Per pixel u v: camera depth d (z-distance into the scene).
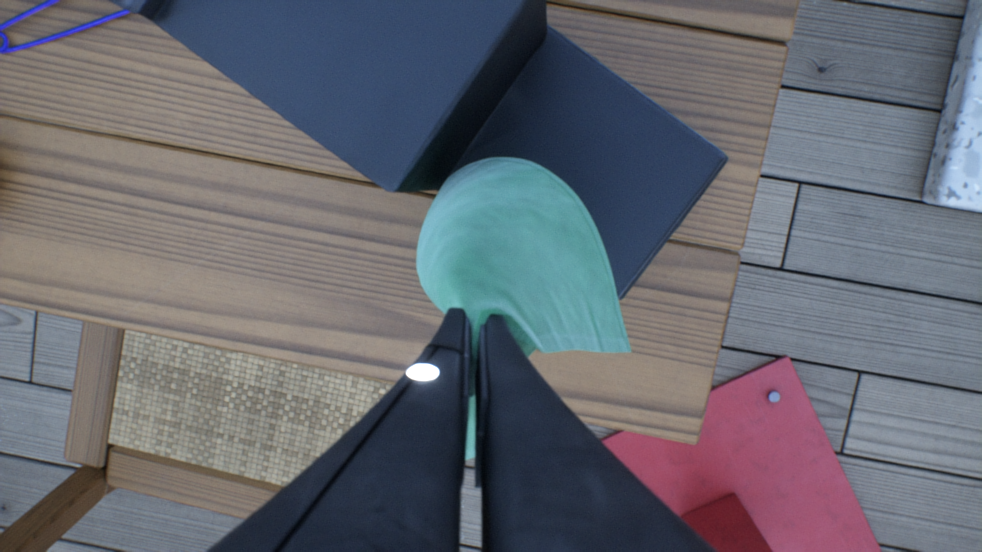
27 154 0.461
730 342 1.184
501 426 0.108
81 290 0.468
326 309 0.457
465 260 0.170
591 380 0.448
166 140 0.453
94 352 0.791
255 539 0.082
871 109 1.125
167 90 0.449
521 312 0.158
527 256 0.188
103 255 0.464
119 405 0.799
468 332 0.139
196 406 0.792
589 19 0.424
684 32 0.421
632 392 0.447
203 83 0.447
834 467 1.181
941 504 1.186
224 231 0.456
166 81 0.448
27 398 1.295
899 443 1.180
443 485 0.094
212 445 0.796
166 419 0.797
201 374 0.787
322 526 0.085
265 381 0.782
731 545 1.061
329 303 0.456
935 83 1.113
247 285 0.459
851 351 1.170
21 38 0.453
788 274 1.164
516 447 0.103
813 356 1.176
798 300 1.167
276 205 0.452
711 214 0.431
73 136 0.457
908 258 1.146
